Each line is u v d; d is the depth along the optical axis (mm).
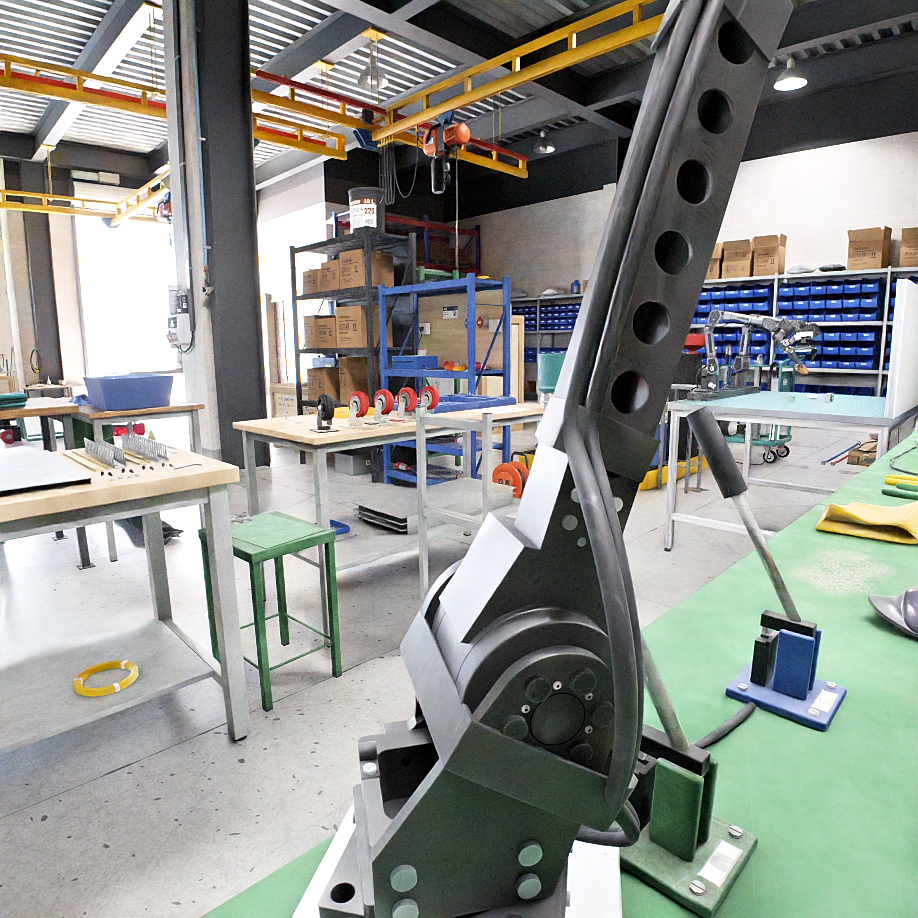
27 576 2876
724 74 208
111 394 3000
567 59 4796
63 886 1161
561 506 223
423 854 209
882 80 7638
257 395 5522
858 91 7863
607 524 187
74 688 1590
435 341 4742
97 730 1690
